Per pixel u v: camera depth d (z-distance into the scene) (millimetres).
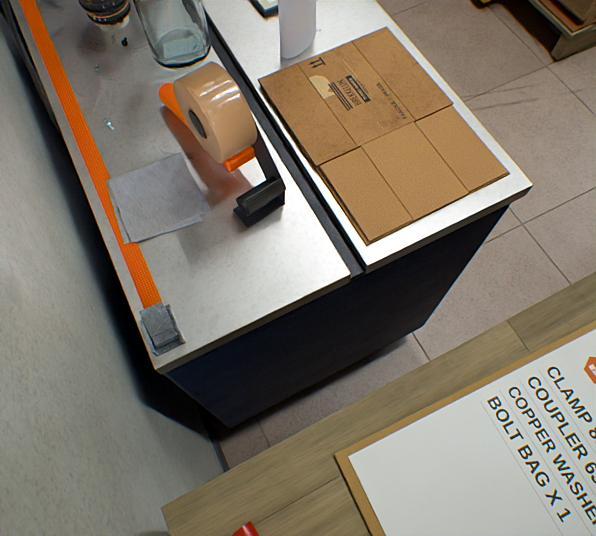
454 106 766
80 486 376
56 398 409
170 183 708
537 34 1866
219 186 711
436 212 687
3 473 286
